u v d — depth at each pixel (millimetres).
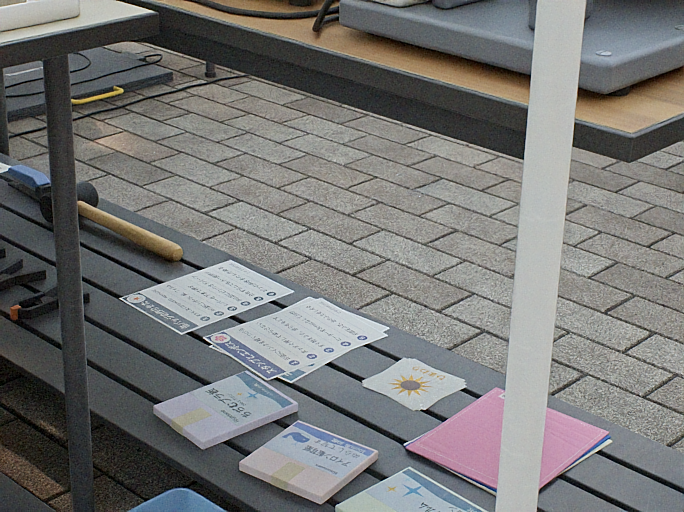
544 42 528
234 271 2106
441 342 2163
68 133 1323
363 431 1679
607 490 1570
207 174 2843
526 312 573
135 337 1897
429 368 1829
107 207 2341
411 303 2292
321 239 2537
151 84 3409
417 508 1485
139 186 2777
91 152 2952
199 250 2180
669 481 1591
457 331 2200
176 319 1949
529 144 548
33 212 2313
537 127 542
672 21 1111
